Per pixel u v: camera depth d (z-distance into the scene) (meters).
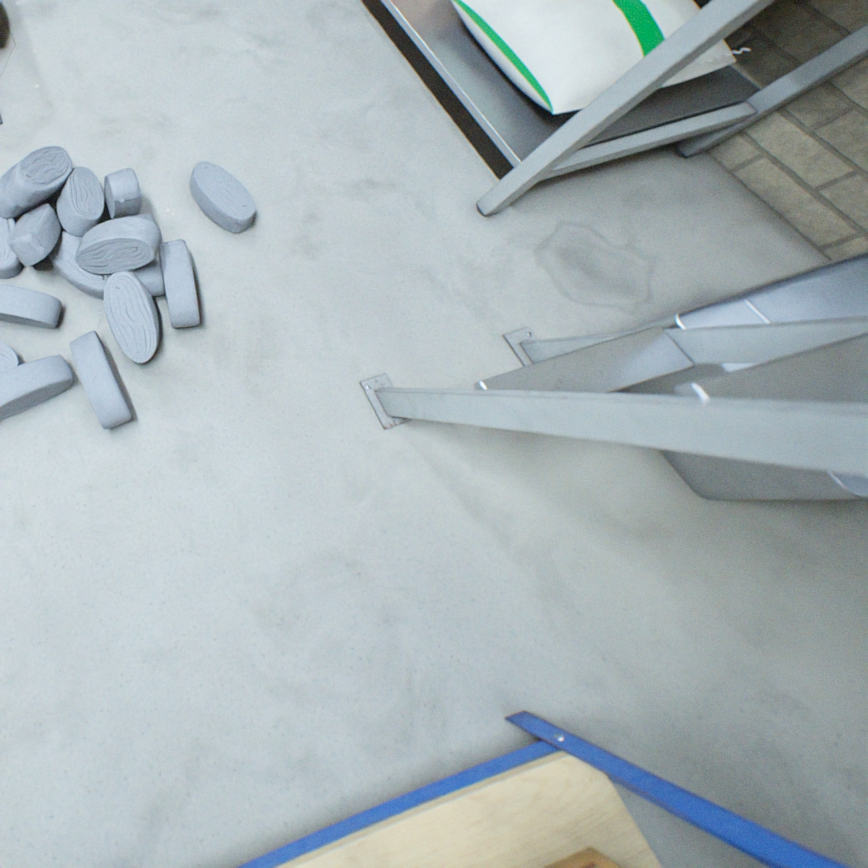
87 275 1.130
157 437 1.041
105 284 1.060
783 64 1.163
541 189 1.273
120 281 1.055
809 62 1.087
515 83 1.173
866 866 0.794
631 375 0.817
